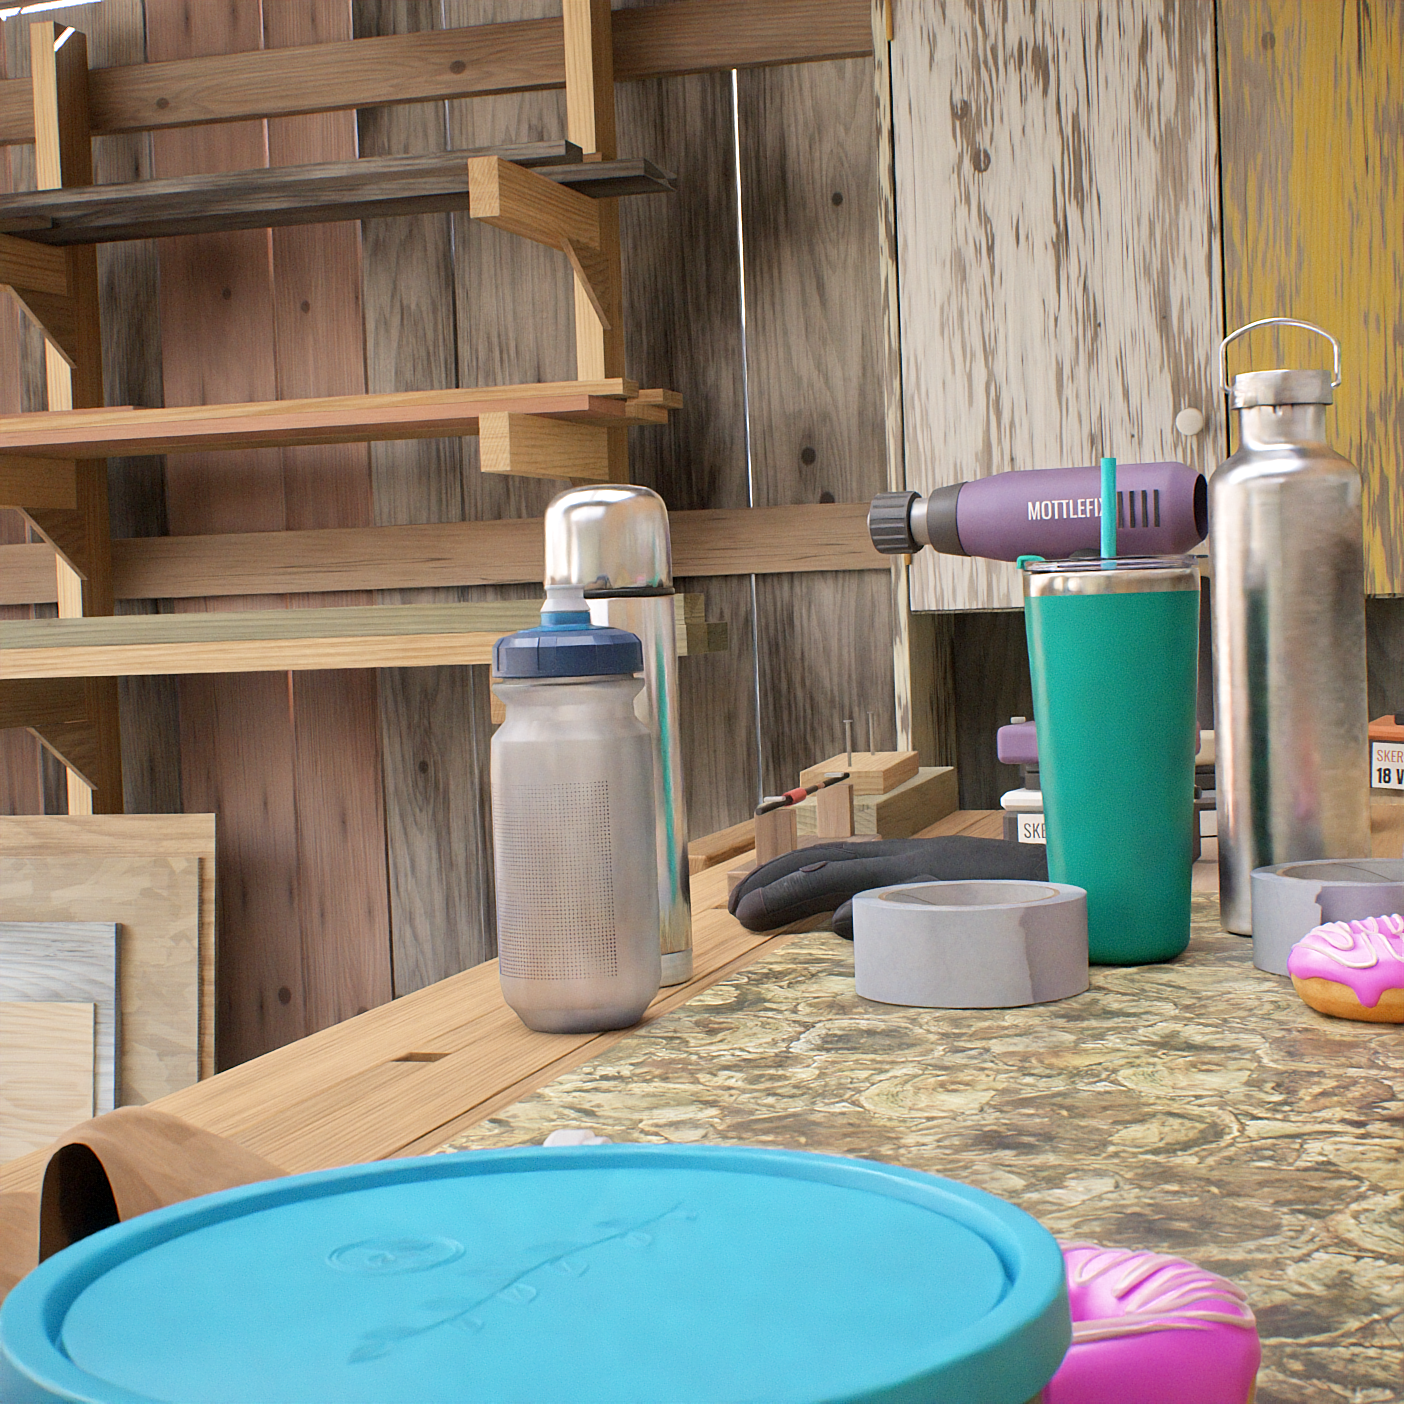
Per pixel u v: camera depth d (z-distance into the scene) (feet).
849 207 10.616
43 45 11.226
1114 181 9.191
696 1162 1.626
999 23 9.282
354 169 9.651
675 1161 1.631
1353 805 4.144
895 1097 2.985
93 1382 1.182
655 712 3.889
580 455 10.202
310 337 11.381
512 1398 1.165
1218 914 4.493
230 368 11.507
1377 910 3.673
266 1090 3.191
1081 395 9.269
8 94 11.624
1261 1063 3.104
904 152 9.414
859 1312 1.283
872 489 10.654
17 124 11.619
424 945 11.380
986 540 5.288
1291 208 9.011
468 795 11.276
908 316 9.444
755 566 10.692
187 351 11.567
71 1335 1.295
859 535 10.551
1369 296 8.949
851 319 10.640
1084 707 3.887
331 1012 11.536
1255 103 9.028
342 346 11.337
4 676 10.326
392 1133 2.900
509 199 9.472
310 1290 1.365
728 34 10.598
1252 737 4.147
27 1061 11.219
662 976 3.900
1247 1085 2.974
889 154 9.427
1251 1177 2.518
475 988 3.975
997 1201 1.464
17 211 10.194
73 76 11.361
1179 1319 1.665
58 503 11.150
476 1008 3.778
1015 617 10.352
